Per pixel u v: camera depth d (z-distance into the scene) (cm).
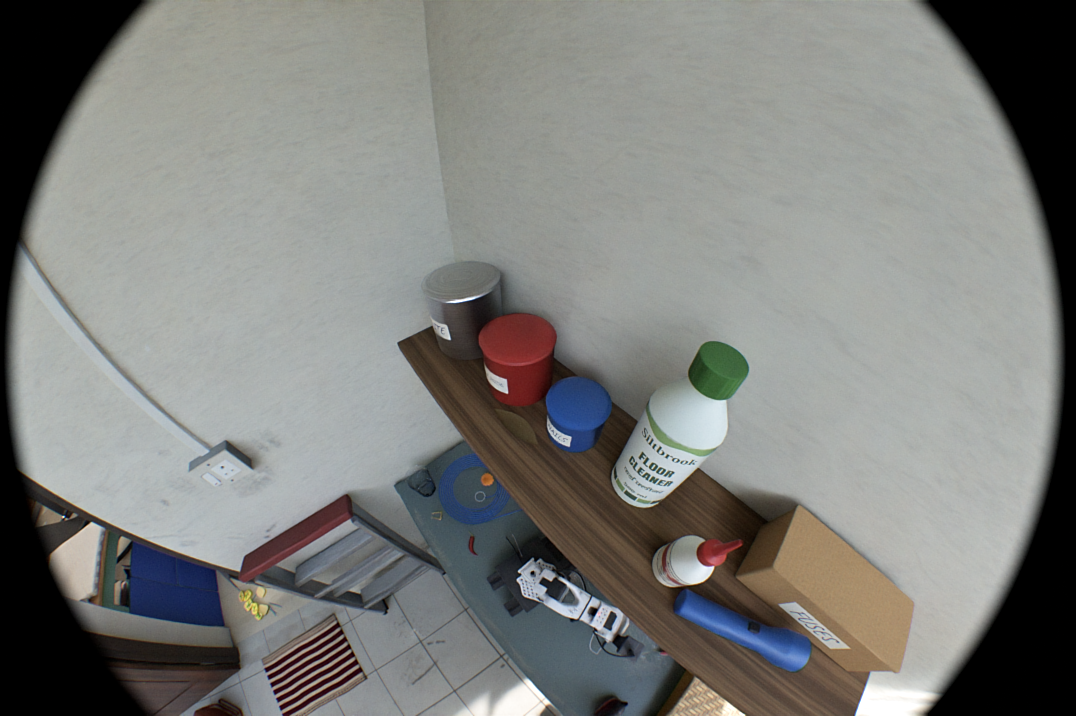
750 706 12.1
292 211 33.3
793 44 8.0
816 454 19.0
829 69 7.5
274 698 59.2
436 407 82.3
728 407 25.5
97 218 11.8
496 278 41.8
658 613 20.6
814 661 13.2
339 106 29.1
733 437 26.4
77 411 14.8
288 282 38.4
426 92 35.9
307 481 60.4
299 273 39.1
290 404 48.7
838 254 12.7
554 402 32.1
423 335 51.7
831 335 15.2
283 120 25.1
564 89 21.6
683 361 27.8
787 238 15.1
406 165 41.9
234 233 28.4
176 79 11.8
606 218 26.8
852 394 15.0
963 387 7.6
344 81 27.2
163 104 12.3
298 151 29.1
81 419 15.5
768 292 18.0
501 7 19.4
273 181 28.9
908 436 11.6
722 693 13.8
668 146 18.3
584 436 31.3
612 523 27.9
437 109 37.6
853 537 17.0
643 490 25.6
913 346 10.3
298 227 35.3
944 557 8.5
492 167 35.7
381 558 83.8
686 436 18.4
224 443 39.2
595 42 16.6
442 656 94.9
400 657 91.8
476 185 40.6
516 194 35.0
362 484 76.1
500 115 29.3
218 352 33.7
